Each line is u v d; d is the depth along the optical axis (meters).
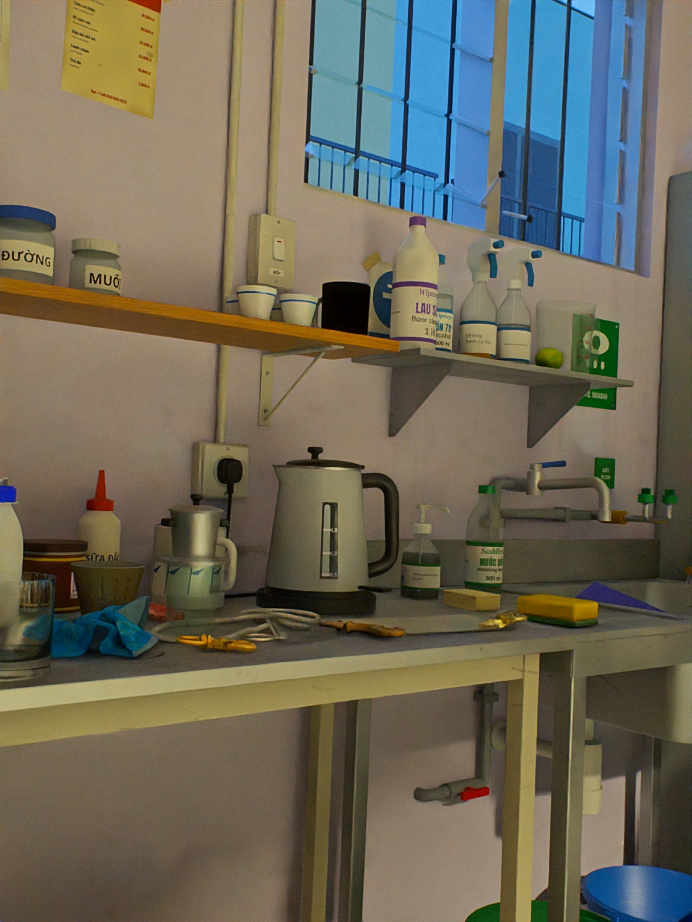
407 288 1.707
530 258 1.919
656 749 2.242
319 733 1.680
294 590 1.426
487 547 1.789
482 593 1.591
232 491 1.587
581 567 2.118
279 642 1.167
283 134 1.706
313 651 1.117
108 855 1.525
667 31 2.371
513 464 2.068
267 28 1.684
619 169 2.390
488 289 2.016
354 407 1.808
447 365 1.739
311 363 1.580
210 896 1.636
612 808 2.280
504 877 1.340
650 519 2.029
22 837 1.444
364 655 1.114
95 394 1.502
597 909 1.912
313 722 1.694
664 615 1.605
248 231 1.665
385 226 1.847
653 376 2.359
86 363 1.493
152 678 0.953
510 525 2.064
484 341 1.856
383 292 1.845
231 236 1.623
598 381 1.940
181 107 1.586
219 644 1.092
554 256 2.138
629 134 2.388
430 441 1.924
